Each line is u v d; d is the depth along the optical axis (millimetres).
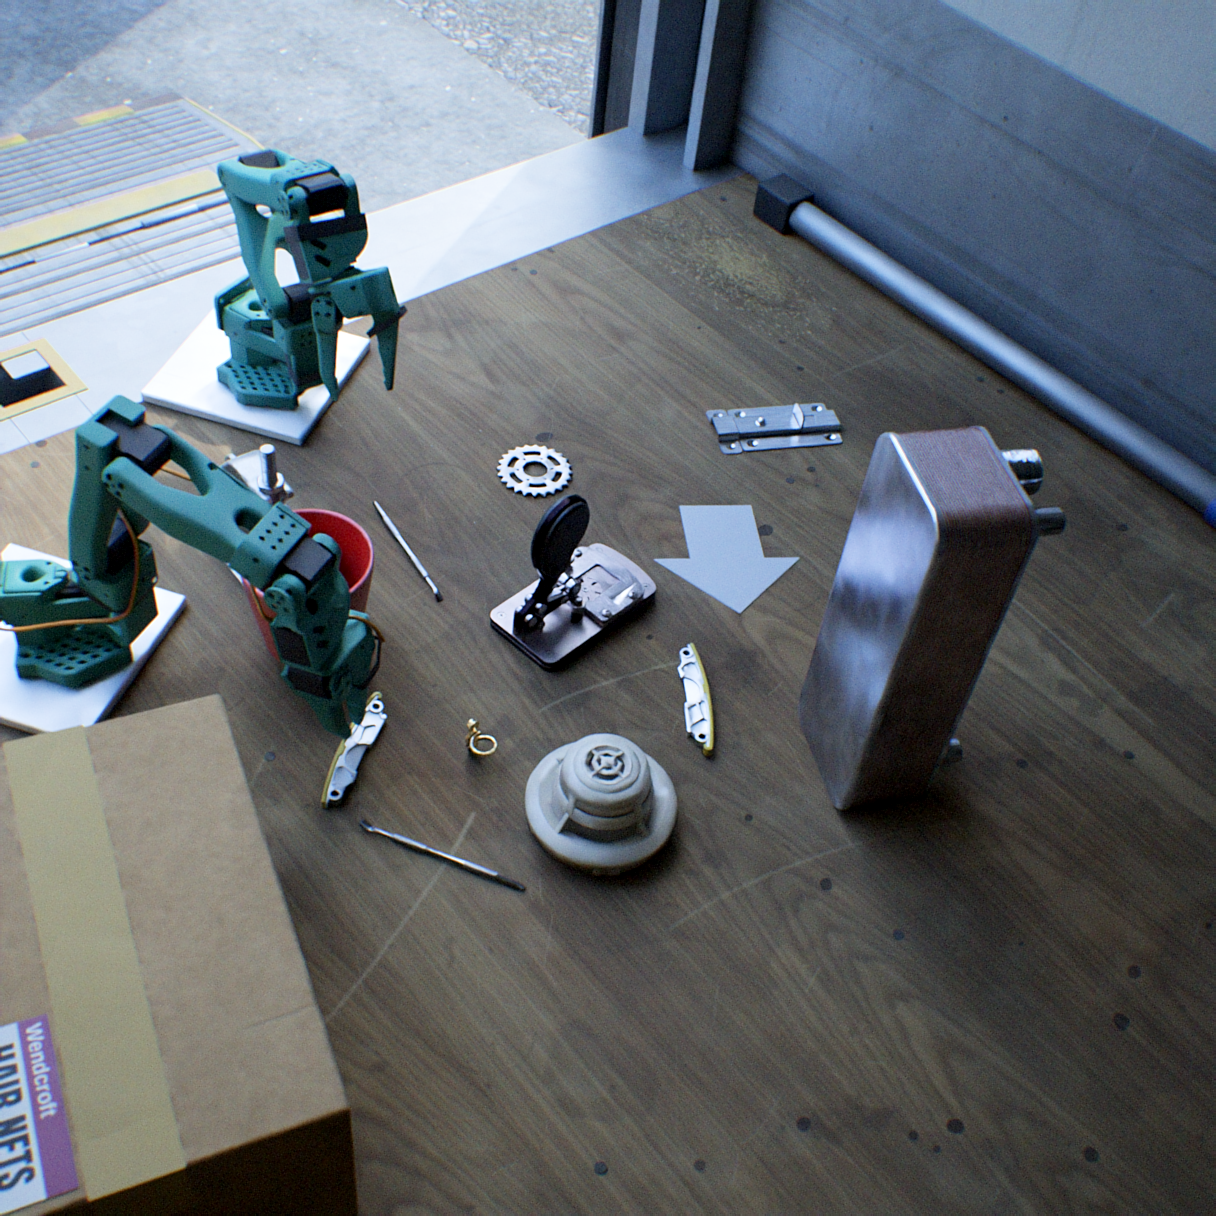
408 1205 919
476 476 1382
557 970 1040
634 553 1332
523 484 1374
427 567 1295
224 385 1419
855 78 1605
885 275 1620
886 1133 981
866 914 1095
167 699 1170
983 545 946
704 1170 952
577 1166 946
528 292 1588
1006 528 946
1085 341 1515
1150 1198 968
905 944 1081
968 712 1240
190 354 1446
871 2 1545
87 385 1417
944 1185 961
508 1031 1005
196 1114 763
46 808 879
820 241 1672
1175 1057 1039
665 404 1481
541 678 1221
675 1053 1006
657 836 1097
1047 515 980
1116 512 1434
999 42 1444
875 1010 1042
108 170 2598
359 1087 968
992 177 1519
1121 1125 1001
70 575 1149
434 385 1467
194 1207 781
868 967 1065
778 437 1459
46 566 1141
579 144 1808
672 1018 1023
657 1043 1009
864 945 1077
